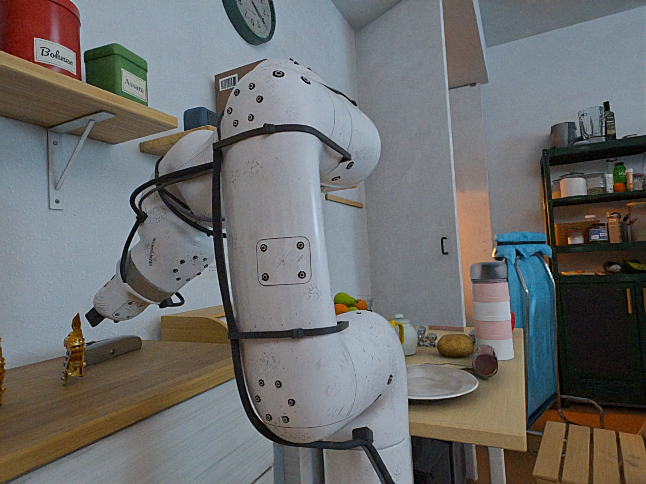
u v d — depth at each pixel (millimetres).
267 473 639
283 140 264
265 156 265
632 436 1119
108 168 814
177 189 497
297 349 254
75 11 636
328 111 299
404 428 351
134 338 702
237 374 274
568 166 2783
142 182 886
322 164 321
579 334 2429
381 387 322
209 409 535
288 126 265
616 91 2670
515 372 815
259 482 620
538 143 2866
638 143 2317
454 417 611
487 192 2943
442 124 1791
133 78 724
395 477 338
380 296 2112
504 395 691
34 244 680
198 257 479
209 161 424
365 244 2131
